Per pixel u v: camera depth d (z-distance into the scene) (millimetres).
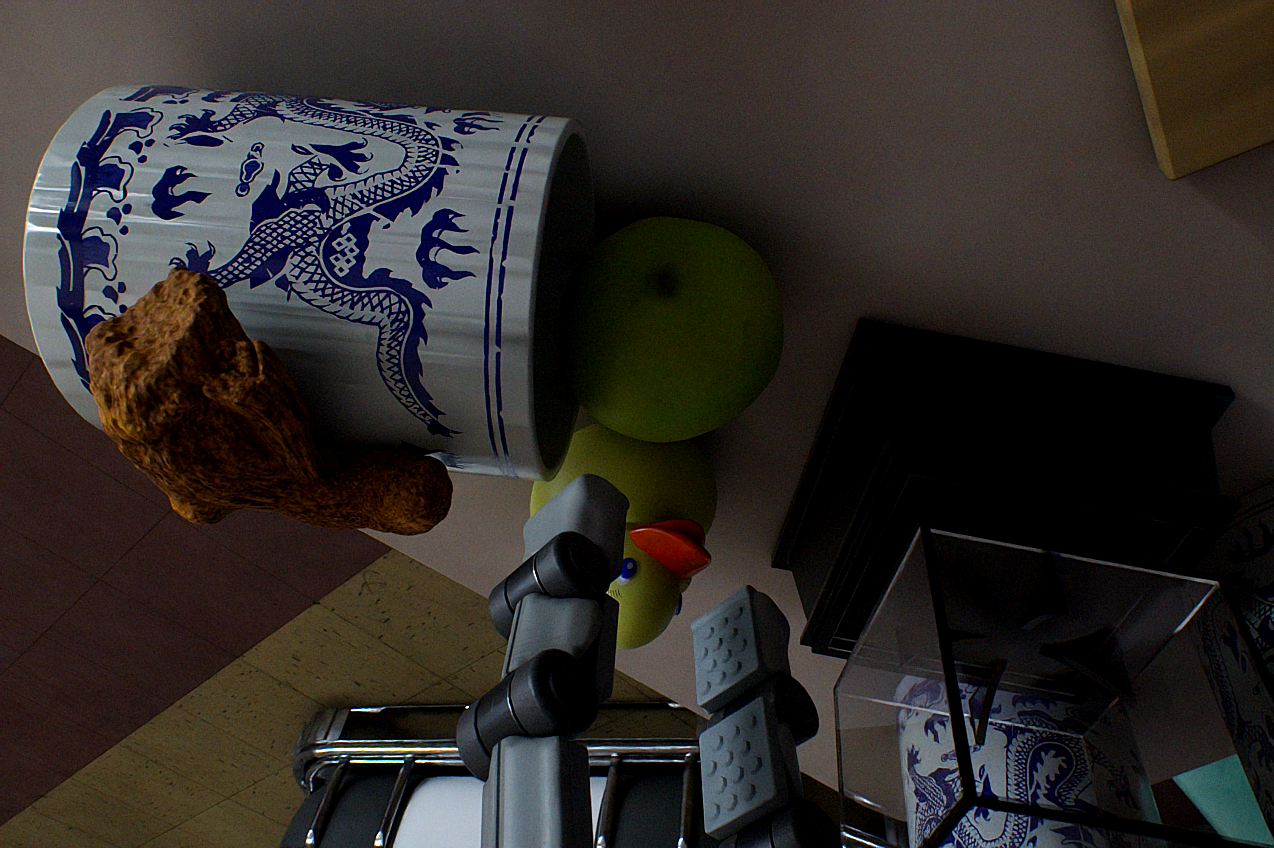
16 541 1685
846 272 286
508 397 207
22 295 331
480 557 399
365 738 2014
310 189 205
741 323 239
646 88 256
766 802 152
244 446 194
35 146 290
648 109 260
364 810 1744
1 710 2130
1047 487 265
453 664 1786
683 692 450
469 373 205
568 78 257
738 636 182
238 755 2135
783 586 389
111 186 206
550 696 126
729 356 238
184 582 1707
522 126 218
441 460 229
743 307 240
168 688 1971
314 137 212
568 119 227
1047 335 293
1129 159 254
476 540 392
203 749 2137
